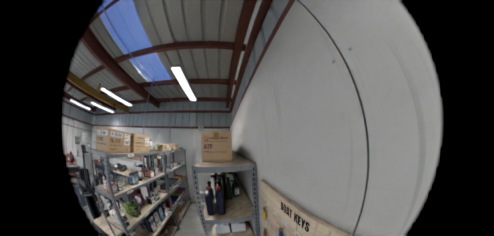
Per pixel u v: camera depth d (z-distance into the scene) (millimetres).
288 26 307
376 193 74
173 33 989
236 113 1727
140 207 674
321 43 192
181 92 2735
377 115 97
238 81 1755
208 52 1533
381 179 74
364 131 122
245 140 1052
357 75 126
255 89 734
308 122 268
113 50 561
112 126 1964
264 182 526
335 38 150
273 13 558
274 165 455
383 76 77
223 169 651
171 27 879
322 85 215
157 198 1054
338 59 160
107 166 324
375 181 84
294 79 320
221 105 3535
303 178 270
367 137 119
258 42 866
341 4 92
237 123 1608
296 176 303
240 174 1405
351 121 149
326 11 140
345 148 159
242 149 1217
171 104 3069
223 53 1614
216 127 3276
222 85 2690
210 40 1293
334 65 173
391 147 69
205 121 3281
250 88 867
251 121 835
